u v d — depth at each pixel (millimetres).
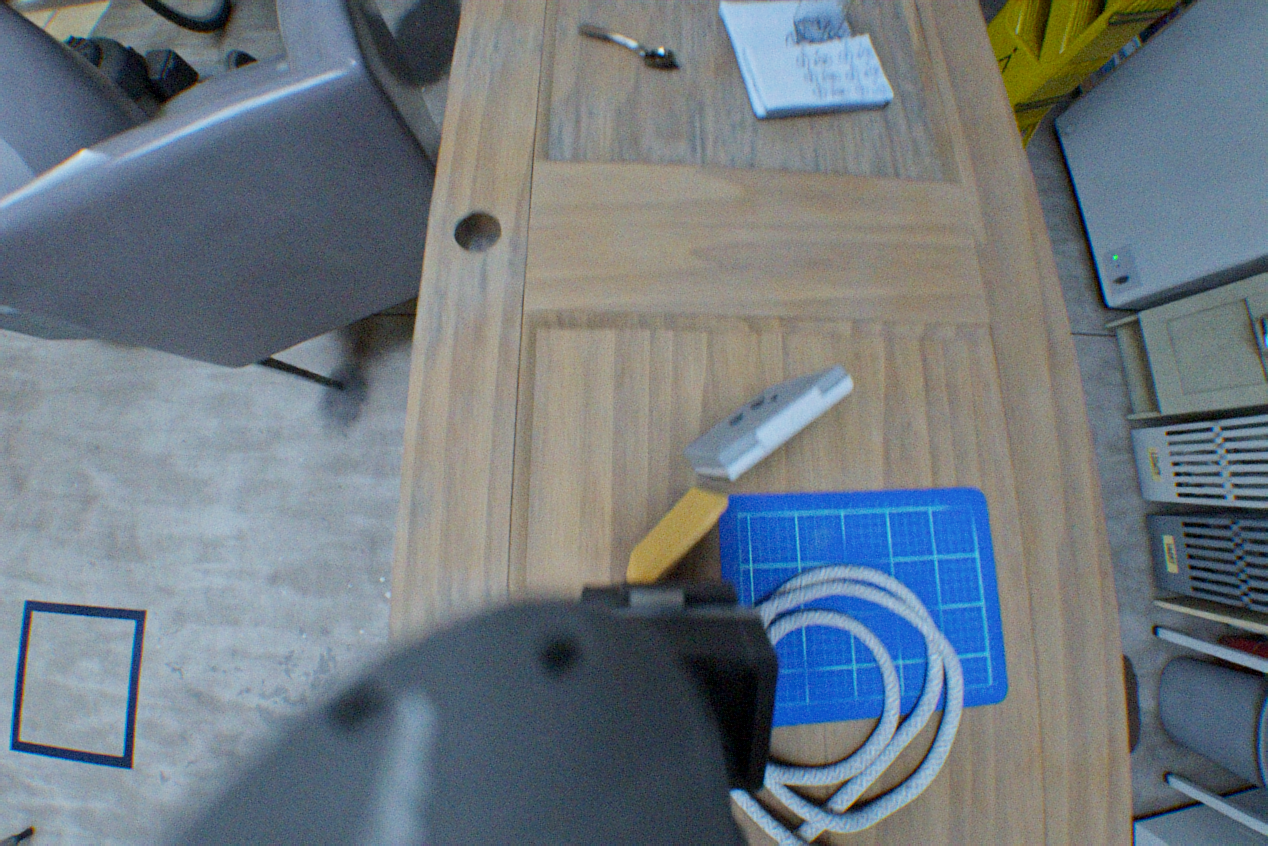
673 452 324
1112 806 277
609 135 377
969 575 314
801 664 297
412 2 1296
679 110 386
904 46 418
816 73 386
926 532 319
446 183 349
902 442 334
